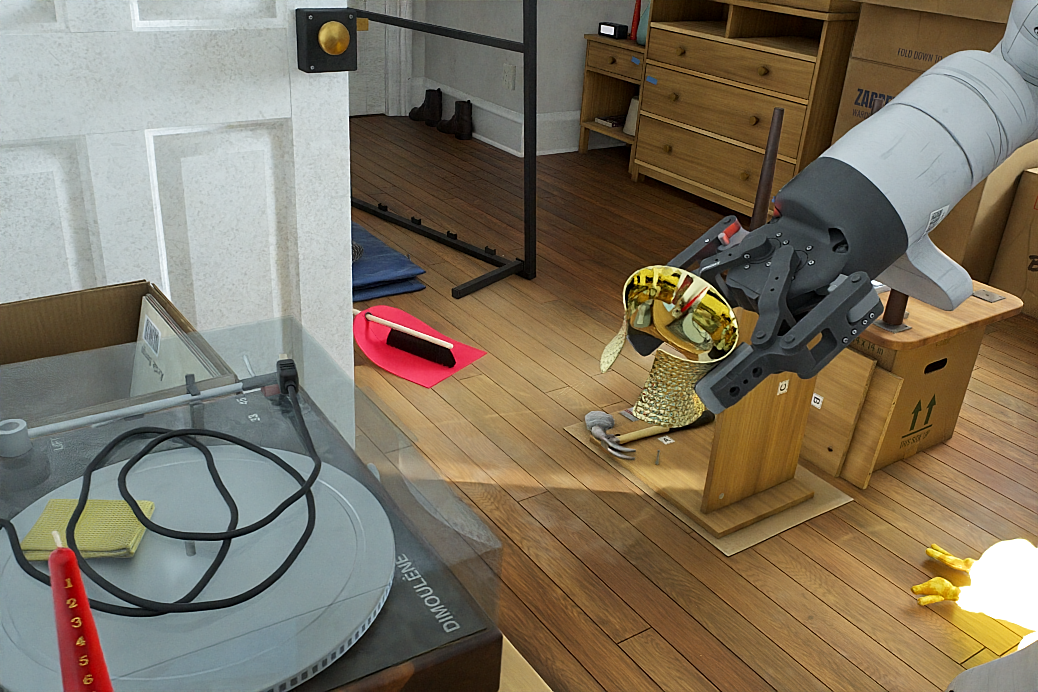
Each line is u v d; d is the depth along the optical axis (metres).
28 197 1.410
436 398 2.367
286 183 1.657
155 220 1.536
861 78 3.239
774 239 0.548
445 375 2.477
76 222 1.471
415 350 2.559
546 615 1.680
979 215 3.005
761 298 0.506
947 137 0.509
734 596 1.757
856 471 2.114
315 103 1.620
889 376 2.020
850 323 0.485
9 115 1.349
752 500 2.010
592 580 1.773
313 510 0.637
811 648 1.646
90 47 1.377
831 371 2.122
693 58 3.834
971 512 2.057
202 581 0.566
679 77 3.922
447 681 0.646
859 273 0.482
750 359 0.492
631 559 1.837
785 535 1.939
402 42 5.059
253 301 1.705
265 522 0.621
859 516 2.017
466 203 3.849
